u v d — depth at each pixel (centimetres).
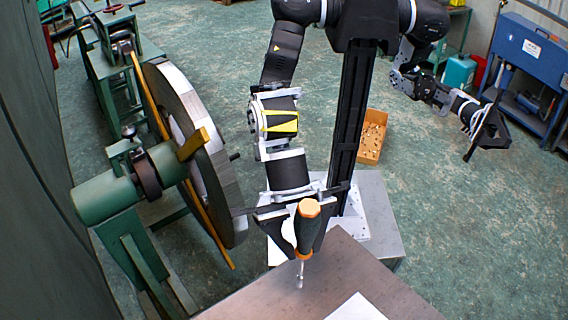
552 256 137.2
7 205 53.4
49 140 146.1
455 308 124.6
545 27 207.0
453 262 144.0
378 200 115.4
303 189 42.5
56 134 181.5
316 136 217.6
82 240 125.5
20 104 99.0
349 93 76.4
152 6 480.3
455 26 294.9
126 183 93.1
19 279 42.8
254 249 153.1
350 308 48.8
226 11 428.7
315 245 44.8
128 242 102.1
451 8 238.7
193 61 303.5
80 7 208.8
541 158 204.5
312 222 37.3
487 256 144.3
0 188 52.5
